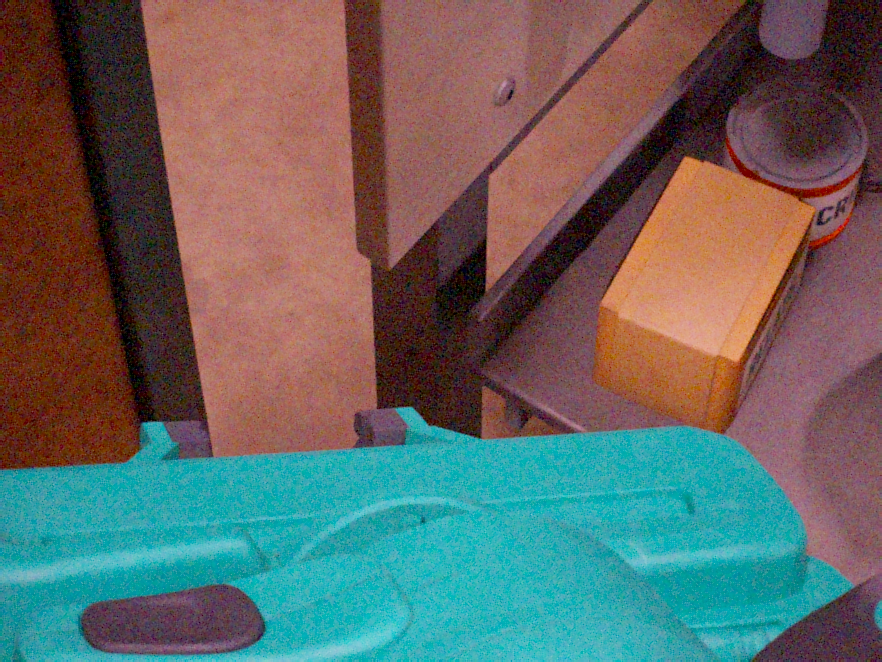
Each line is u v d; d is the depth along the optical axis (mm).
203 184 2151
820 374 980
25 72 656
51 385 772
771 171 990
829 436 961
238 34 2273
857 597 313
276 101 2217
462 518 378
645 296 931
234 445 1970
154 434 503
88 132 700
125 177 726
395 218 840
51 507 435
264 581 369
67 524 428
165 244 775
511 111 886
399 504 417
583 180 2156
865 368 983
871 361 985
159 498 444
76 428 805
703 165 975
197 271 2087
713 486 468
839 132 1007
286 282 2079
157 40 2268
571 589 352
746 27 1064
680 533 441
